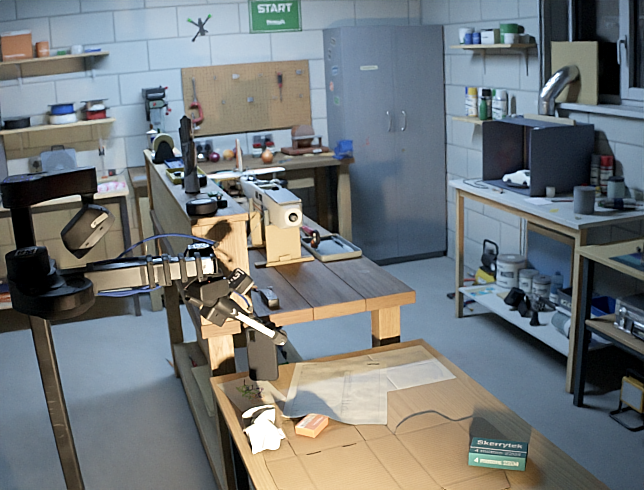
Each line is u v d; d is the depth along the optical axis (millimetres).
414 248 5381
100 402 3366
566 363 3543
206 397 2936
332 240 2690
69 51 4567
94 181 1413
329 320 4324
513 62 4257
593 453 2714
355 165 5052
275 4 4956
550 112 3804
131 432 3076
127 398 3404
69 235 1399
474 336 3965
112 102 4756
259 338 1831
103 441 3000
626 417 2962
